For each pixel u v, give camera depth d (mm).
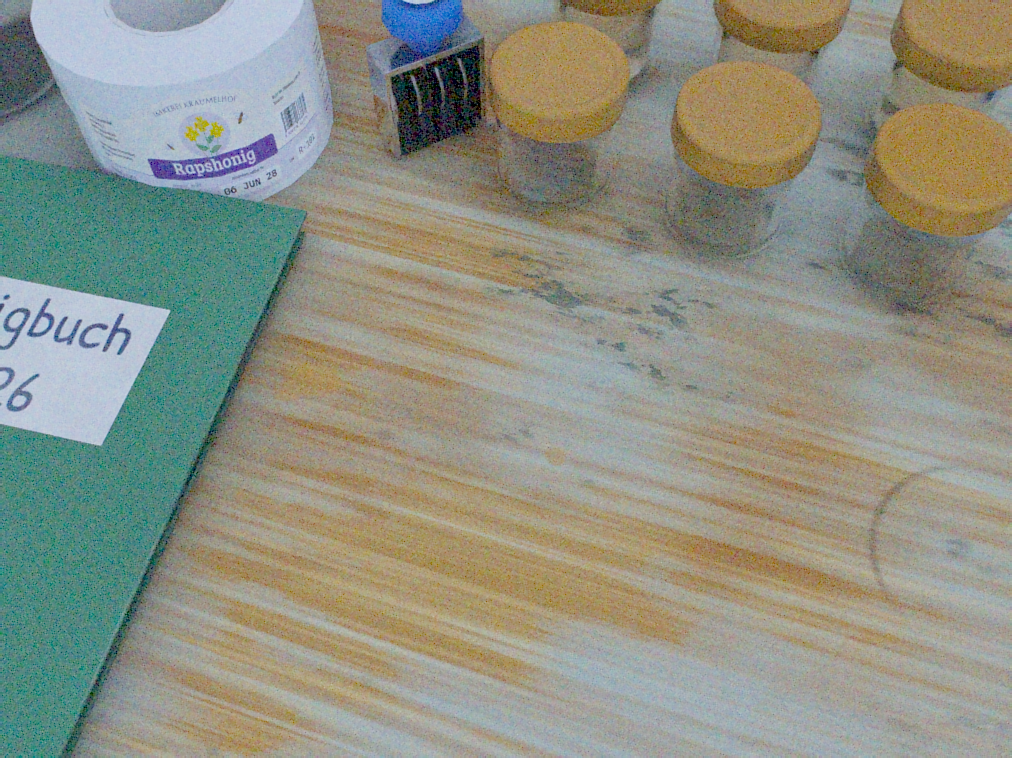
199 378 306
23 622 266
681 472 303
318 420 313
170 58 316
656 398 317
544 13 415
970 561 288
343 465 305
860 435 310
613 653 274
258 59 318
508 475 303
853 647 275
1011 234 352
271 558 289
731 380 321
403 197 362
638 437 310
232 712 266
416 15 321
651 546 291
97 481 287
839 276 343
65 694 256
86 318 317
